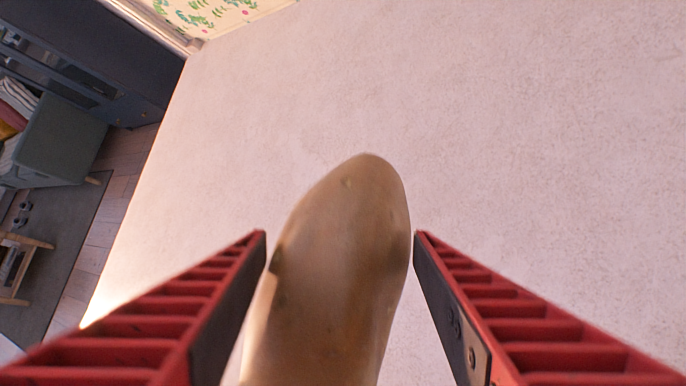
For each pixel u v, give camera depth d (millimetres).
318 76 778
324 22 834
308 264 161
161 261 872
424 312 480
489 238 466
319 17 852
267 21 985
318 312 150
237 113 909
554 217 433
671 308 349
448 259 141
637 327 358
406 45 665
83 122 3221
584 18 495
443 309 124
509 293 119
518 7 560
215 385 105
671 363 337
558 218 430
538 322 99
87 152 3236
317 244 165
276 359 146
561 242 420
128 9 1055
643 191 393
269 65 903
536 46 521
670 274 358
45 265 3447
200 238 816
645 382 77
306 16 885
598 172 423
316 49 816
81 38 2423
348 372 146
